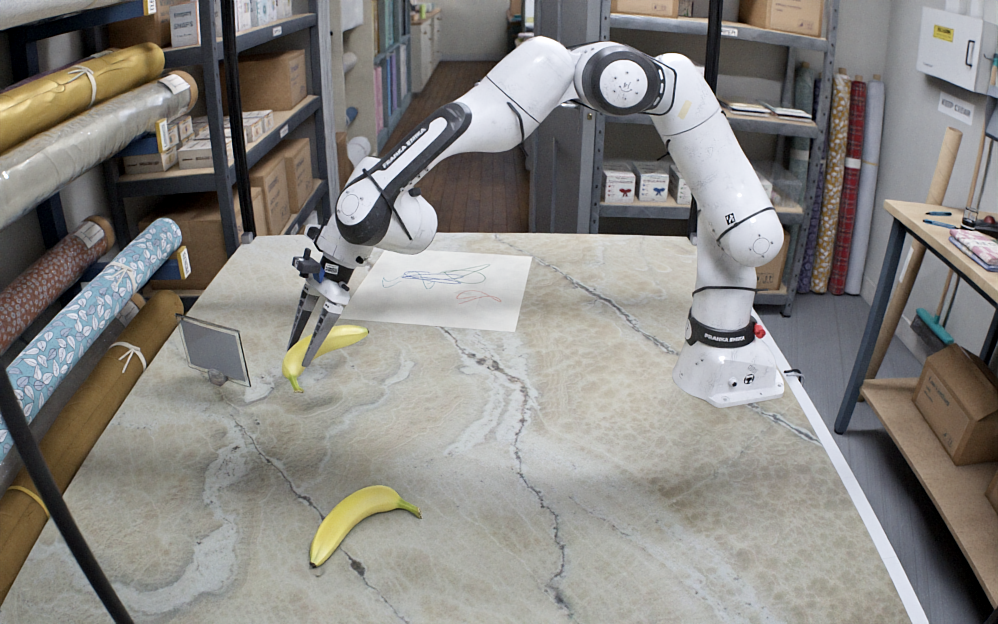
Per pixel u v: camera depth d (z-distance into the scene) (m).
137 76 1.316
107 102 1.186
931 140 2.447
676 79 0.909
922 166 2.543
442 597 0.807
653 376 1.251
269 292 1.533
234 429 1.087
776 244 0.972
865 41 2.702
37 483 0.403
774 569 0.833
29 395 0.910
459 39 9.961
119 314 1.538
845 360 2.629
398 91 6.225
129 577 0.782
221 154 1.723
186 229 1.887
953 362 1.827
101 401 1.241
